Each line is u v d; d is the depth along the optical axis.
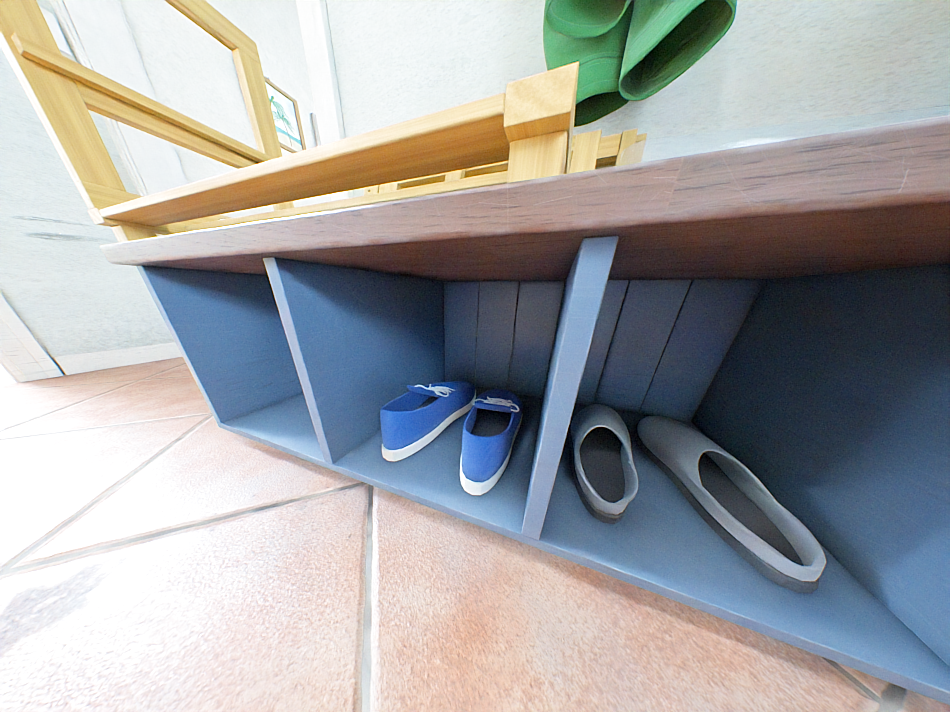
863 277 0.241
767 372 0.325
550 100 0.100
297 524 0.292
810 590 0.192
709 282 0.379
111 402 0.598
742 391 0.360
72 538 0.271
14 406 0.570
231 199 0.214
